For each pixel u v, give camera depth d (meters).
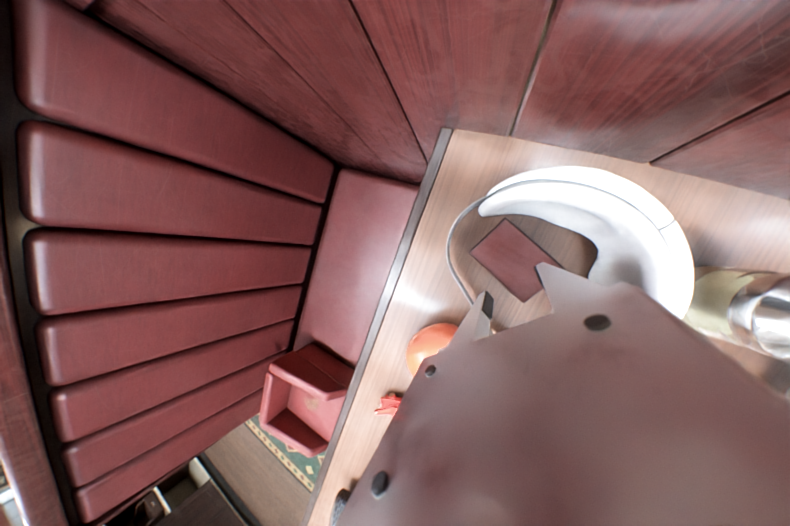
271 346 0.705
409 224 0.273
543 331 0.064
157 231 0.347
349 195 0.649
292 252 0.628
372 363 0.314
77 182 0.247
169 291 0.393
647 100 0.120
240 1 0.148
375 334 0.308
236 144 0.396
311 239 0.674
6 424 0.248
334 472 0.371
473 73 0.154
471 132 0.234
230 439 2.012
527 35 0.112
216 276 0.463
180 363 0.461
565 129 0.175
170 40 0.230
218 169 0.395
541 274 0.120
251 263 0.526
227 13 0.165
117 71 0.238
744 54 0.078
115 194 0.284
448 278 0.258
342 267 0.682
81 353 0.308
